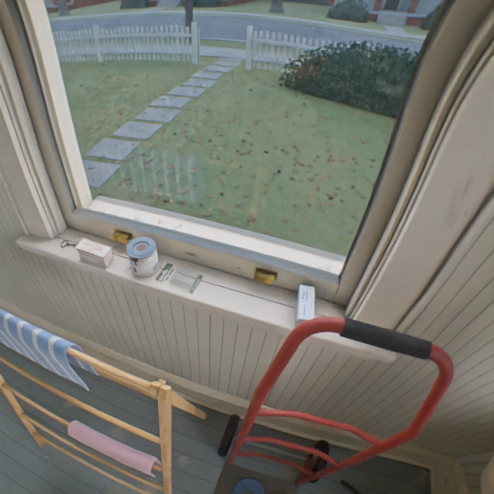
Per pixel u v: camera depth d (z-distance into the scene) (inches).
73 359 30.59
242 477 50.39
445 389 16.97
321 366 36.90
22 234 38.30
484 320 22.35
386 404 38.39
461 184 15.52
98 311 48.78
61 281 46.40
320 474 37.27
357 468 49.90
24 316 66.35
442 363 16.23
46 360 28.62
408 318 24.42
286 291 32.07
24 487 47.84
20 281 53.85
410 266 21.27
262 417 55.02
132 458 34.67
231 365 45.11
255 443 50.97
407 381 32.86
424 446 44.76
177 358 50.30
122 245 36.54
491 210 15.36
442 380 16.84
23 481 48.52
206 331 40.51
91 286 43.58
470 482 40.77
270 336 36.07
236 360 43.41
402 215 20.07
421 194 17.44
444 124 14.59
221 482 49.91
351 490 45.87
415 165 17.61
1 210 38.70
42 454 52.19
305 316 27.94
